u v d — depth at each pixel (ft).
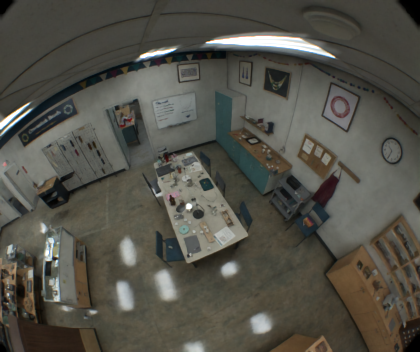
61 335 1.973
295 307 5.711
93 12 0.319
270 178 10.238
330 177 6.669
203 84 12.229
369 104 3.300
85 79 7.493
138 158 16.014
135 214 10.955
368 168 4.337
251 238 9.316
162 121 13.088
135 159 15.927
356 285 3.987
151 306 6.380
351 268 4.523
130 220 10.571
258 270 7.775
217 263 8.317
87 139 10.676
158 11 0.651
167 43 2.855
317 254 7.787
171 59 9.545
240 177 13.242
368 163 4.284
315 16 0.383
